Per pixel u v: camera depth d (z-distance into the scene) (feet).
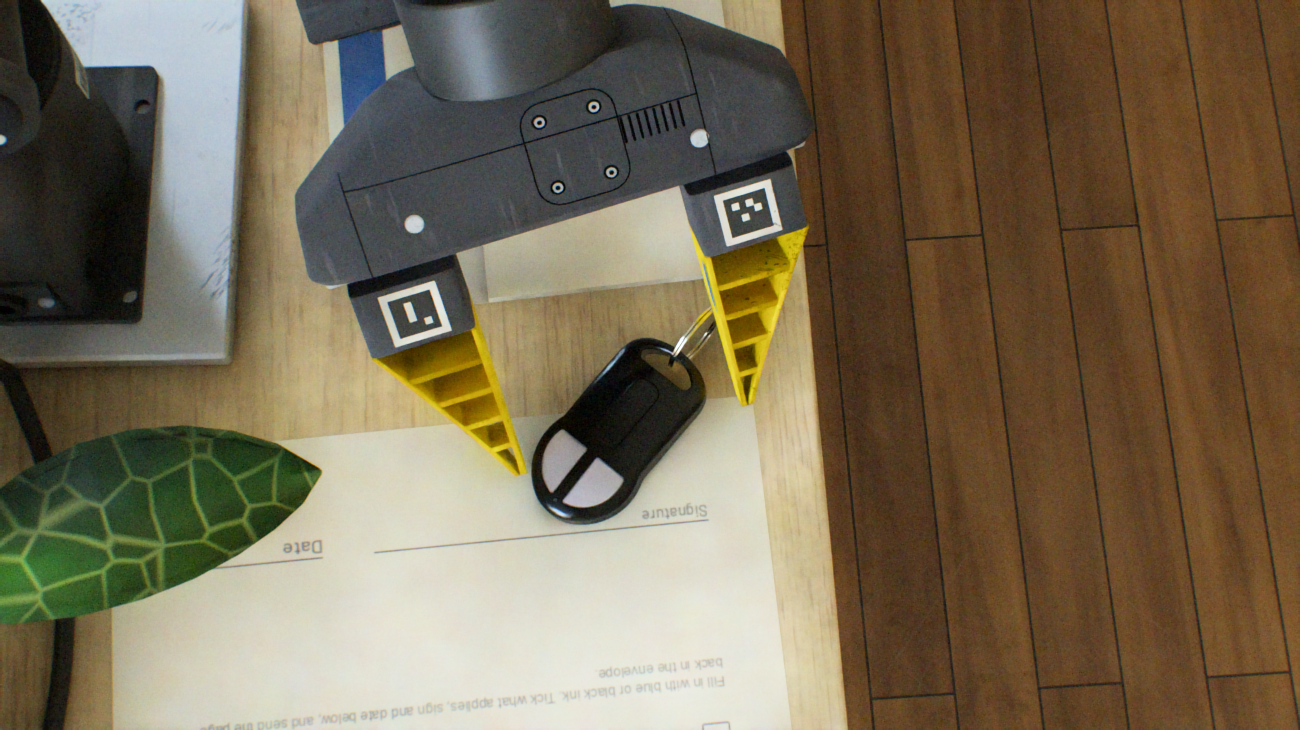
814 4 5.153
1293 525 4.702
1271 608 4.640
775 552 2.219
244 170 2.374
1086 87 5.069
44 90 2.053
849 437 4.783
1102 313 4.876
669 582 2.208
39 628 2.201
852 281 4.910
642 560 2.216
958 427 4.788
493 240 2.030
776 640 2.186
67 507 1.724
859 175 5.000
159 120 2.360
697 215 2.072
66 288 2.194
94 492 1.733
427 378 2.110
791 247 2.128
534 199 2.012
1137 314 4.874
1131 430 4.780
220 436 1.794
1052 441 4.774
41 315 2.269
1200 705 4.570
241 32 2.396
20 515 1.713
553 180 2.006
